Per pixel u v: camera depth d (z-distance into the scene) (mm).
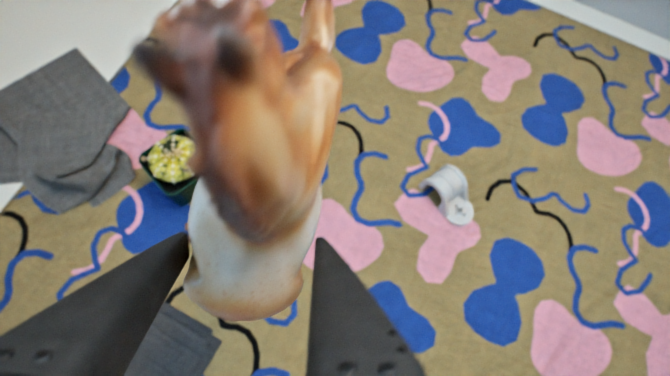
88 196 578
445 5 798
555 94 741
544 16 815
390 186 639
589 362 567
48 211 573
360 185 635
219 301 181
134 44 65
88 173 574
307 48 155
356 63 723
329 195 624
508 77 745
